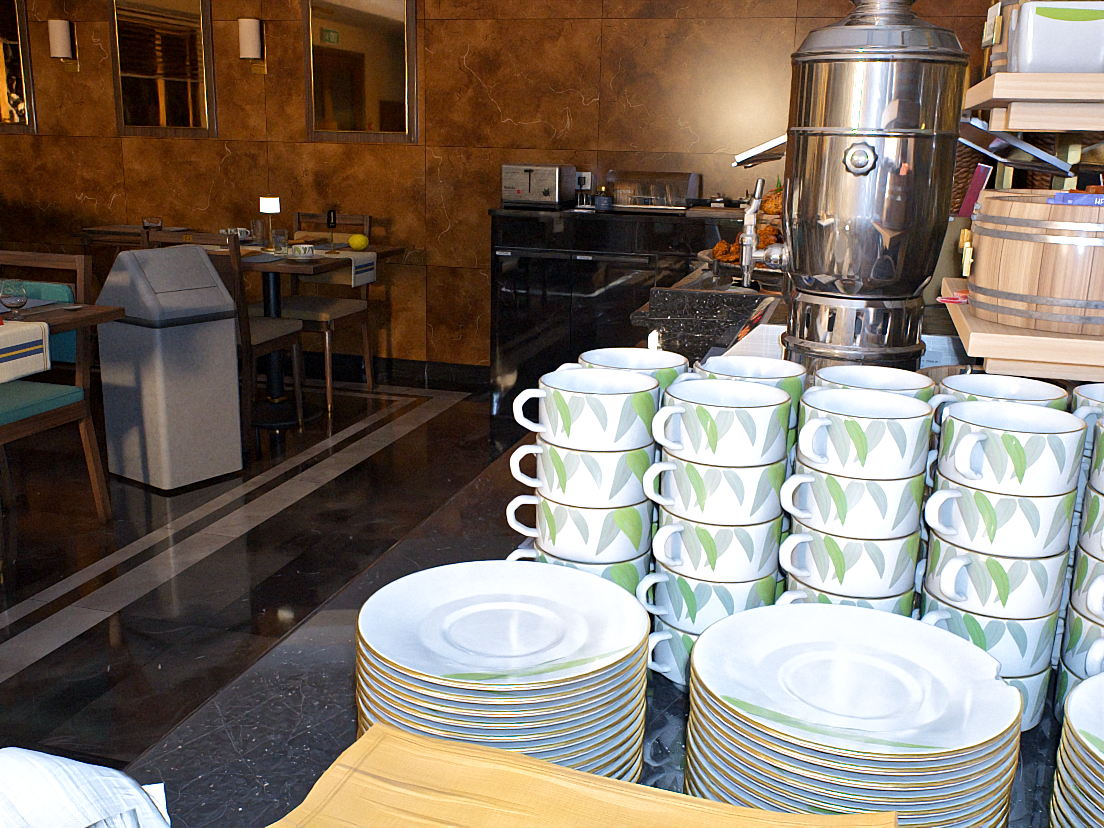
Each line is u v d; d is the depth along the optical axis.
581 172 5.322
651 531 0.800
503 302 5.151
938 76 1.351
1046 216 0.926
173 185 5.971
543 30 5.225
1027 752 0.723
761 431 0.722
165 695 2.512
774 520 0.749
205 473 4.011
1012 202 0.953
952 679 0.603
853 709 0.578
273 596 3.059
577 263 5.008
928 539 0.796
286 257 4.466
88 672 2.609
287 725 0.734
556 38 5.217
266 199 4.738
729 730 0.563
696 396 0.793
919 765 0.522
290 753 0.701
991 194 1.158
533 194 5.051
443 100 5.441
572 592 0.703
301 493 3.934
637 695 0.642
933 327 1.755
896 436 0.697
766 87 5.007
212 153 5.861
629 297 4.978
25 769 0.542
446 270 5.647
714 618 0.753
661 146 5.199
